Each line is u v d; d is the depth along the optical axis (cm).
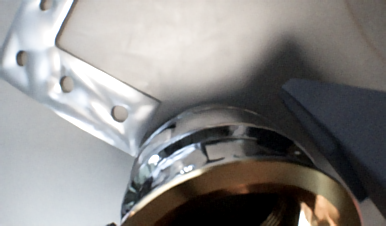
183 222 10.2
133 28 8.9
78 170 9.7
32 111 9.2
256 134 6.6
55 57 8.6
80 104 8.9
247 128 6.6
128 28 8.9
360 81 9.6
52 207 9.9
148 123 9.1
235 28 9.1
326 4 9.0
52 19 8.3
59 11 8.3
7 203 9.8
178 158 6.2
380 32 9.3
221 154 5.5
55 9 8.3
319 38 9.2
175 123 8.1
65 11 8.3
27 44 8.4
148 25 8.9
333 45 9.3
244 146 5.9
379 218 10.7
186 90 9.4
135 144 9.1
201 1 8.9
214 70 9.3
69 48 8.9
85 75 8.7
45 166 9.6
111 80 8.8
